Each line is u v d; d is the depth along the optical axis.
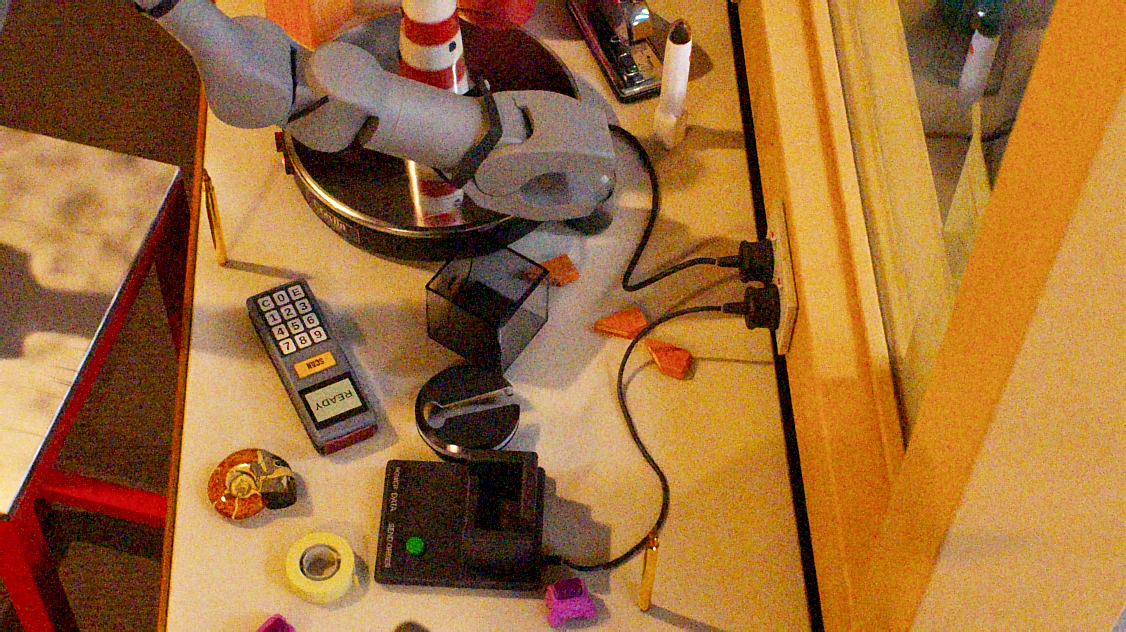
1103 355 0.992
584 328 1.738
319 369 1.667
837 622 1.489
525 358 1.718
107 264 1.763
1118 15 0.824
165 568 1.589
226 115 1.539
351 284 1.761
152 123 2.914
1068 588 1.203
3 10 1.465
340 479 1.641
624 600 1.582
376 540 1.608
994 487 1.098
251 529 1.612
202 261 1.772
